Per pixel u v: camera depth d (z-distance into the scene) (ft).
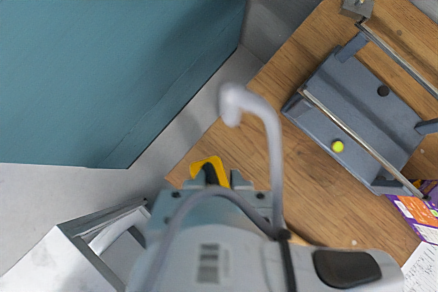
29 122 1.676
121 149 3.477
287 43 1.939
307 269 0.422
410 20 1.977
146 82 2.669
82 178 4.585
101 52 1.783
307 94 1.442
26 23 1.184
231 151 1.880
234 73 4.768
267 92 1.913
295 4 3.028
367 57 1.948
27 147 1.838
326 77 1.829
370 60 1.948
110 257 3.719
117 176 4.603
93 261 2.049
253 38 4.319
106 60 1.892
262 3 3.437
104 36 1.693
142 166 4.624
